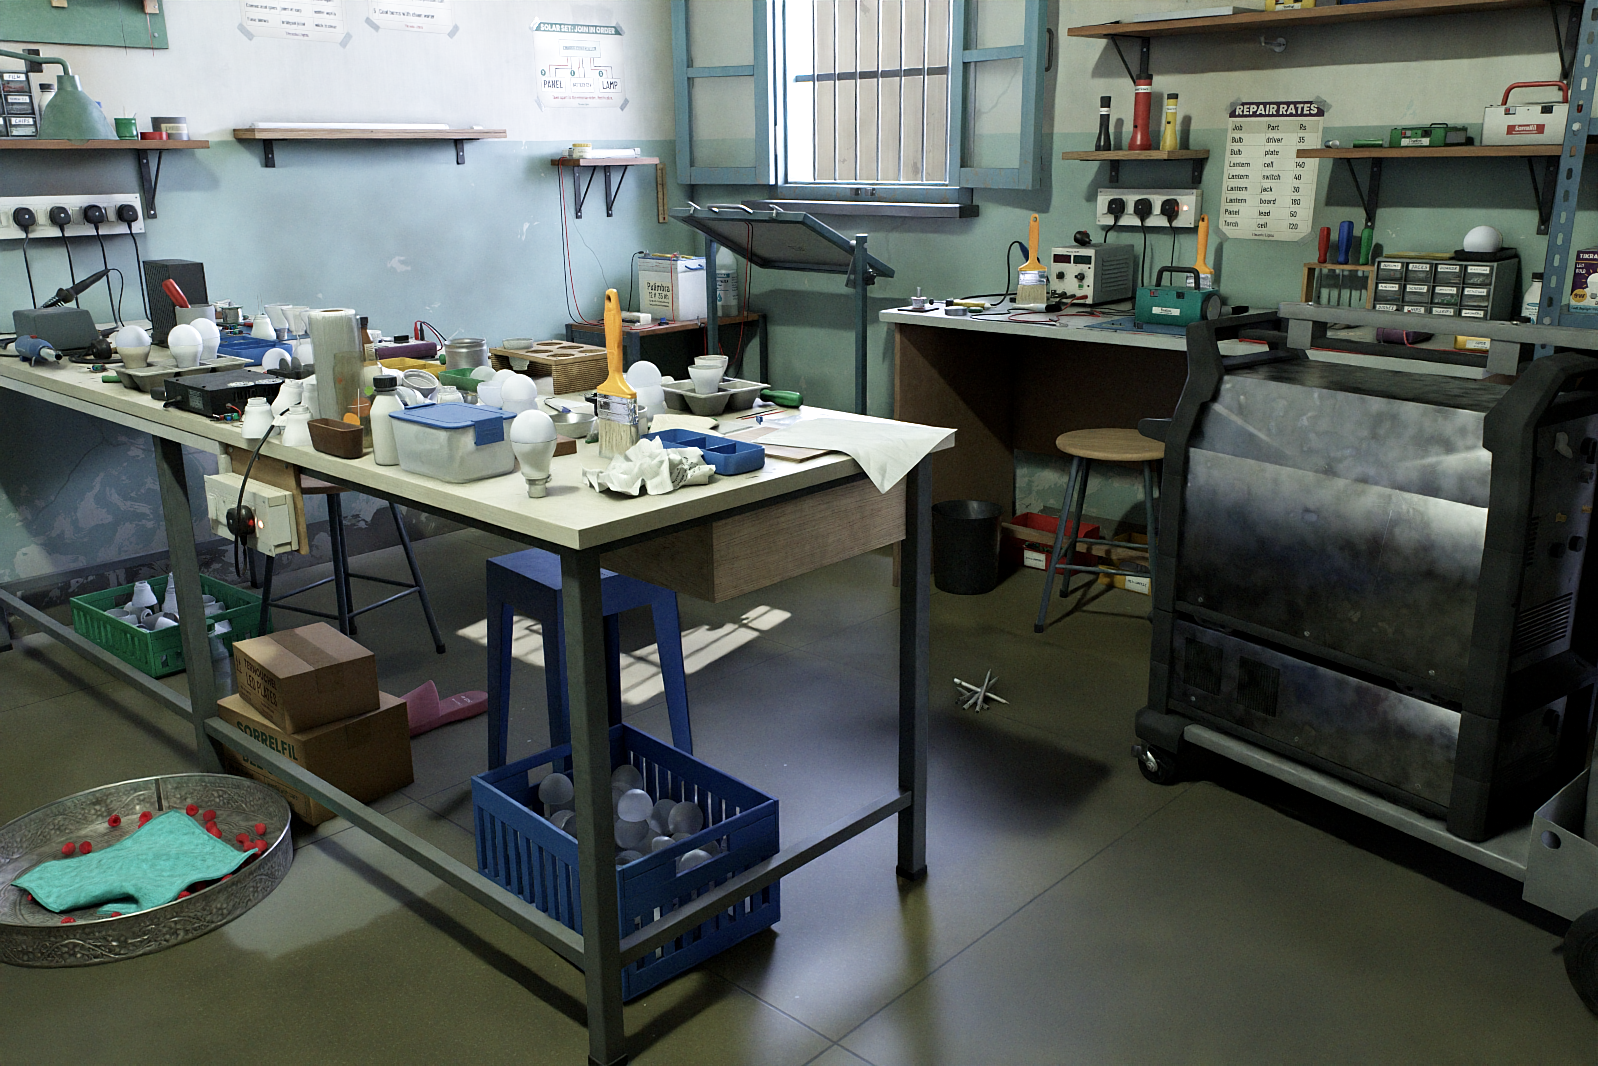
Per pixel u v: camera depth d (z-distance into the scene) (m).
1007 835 2.381
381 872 2.289
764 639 3.334
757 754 2.707
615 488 1.657
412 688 3.062
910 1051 1.823
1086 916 2.132
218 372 2.351
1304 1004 1.915
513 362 2.491
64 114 2.880
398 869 2.297
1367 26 3.143
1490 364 2.070
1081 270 3.491
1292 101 3.291
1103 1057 1.808
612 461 1.786
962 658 3.196
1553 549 2.079
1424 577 2.074
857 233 4.306
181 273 2.901
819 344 4.518
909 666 2.140
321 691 2.446
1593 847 1.881
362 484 1.909
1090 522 3.933
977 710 2.885
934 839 2.370
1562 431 2.027
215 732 2.476
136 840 2.381
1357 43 3.165
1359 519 2.146
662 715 2.898
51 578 3.376
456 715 2.879
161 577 3.495
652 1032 1.868
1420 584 2.081
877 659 3.195
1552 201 2.959
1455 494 2.015
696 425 2.054
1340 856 2.303
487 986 1.975
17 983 2.007
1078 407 3.820
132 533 3.574
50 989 1.991
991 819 2.438
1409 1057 1.806
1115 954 2.033
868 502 2.005
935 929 2.101
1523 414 1.934
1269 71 3.315
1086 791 2.538
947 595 3.640
